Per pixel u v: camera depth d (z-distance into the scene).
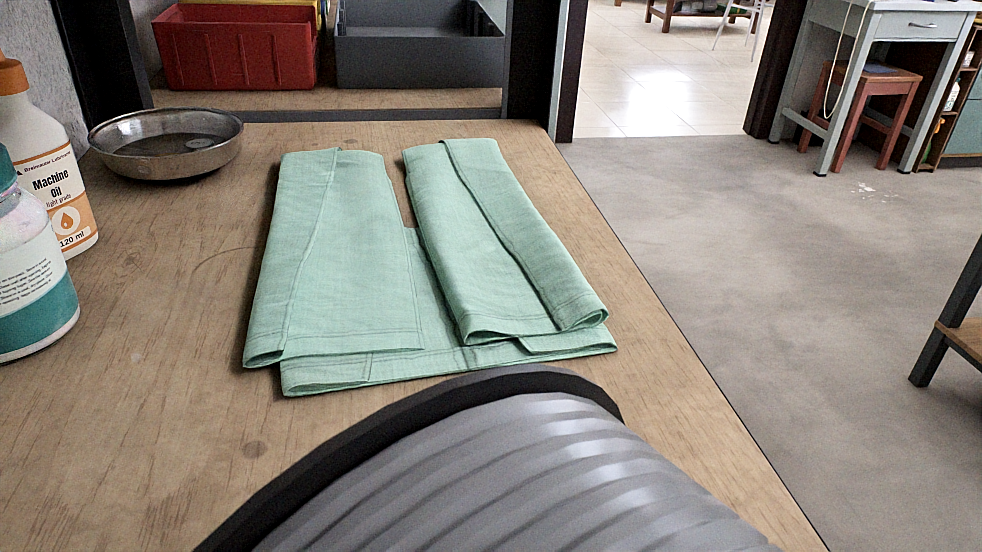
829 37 3.152
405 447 0.118
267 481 0.291
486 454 0.119
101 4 0.592
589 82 4.135
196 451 0.304
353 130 0.661
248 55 0.730
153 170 0.513
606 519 0.111
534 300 0.406
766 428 1.633
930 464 1.556
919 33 2.704
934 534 1.390
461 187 0.540
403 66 0.770
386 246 0.453
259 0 0.817
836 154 3.019
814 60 3.203
